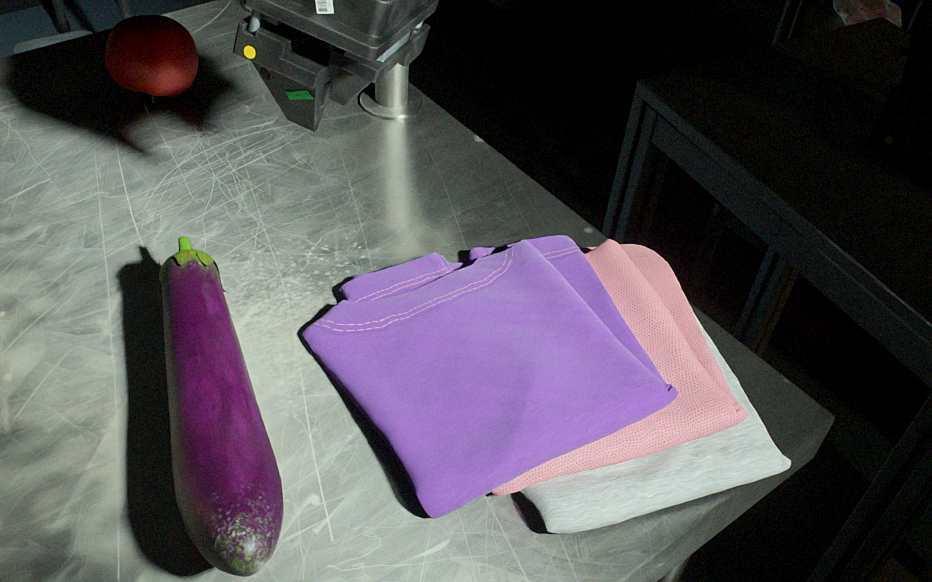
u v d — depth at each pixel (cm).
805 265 87.1
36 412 49.4
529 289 54.6
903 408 173.7
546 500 46.0
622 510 46.3
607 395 47.7
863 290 81.9
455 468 46.1
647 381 48.2
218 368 47.2
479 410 48.2
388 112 71.0
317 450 49.0
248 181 64.4
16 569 43.1
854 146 94.2
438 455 46.9
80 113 68.5
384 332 53.1
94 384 51.0
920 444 81.5
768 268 139.9
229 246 59.6
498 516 47.0
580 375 49.0
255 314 55.6
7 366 51.5
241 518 40.0
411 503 47.2
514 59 251.8
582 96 241.3
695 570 129.9
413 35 52.1
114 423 49.3
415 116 71.4
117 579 43.2
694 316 54.7
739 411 48.8
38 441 48.2
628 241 112.2
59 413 49.5
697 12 278.5
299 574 44.0
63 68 72.5
